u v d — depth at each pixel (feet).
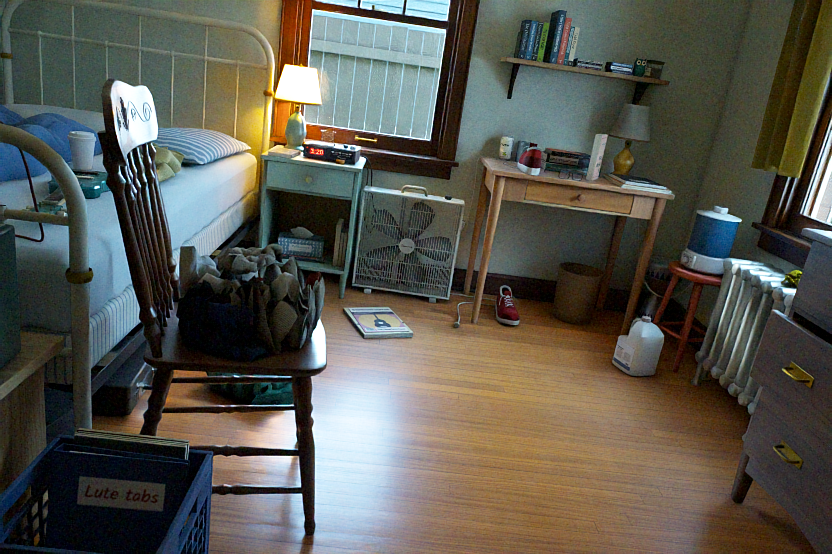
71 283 4.542
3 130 4.206
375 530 5.313
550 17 10.273
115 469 4.210
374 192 10.305
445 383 8.031
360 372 7.990
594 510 5.988
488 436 6.973
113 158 3.913
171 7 10.144
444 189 11.115
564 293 10.670
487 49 10.410
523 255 11.510
